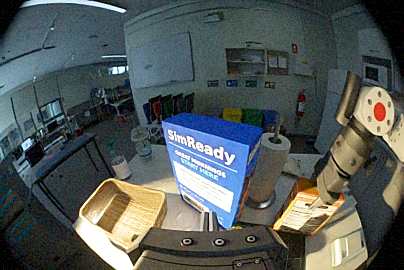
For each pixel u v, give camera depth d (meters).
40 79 1.759
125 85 6.396
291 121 1.952
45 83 2.028
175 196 0.452
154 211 0.387
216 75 2.011
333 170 0.133
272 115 1.718
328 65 1.147
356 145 0.079
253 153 0.190
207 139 0.212
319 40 0.998
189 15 1.546
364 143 0.063
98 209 0.345
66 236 0.494
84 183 1.413
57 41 0.997
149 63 2.181
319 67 1.267
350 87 0.079
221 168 0.217
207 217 0.118
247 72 1.711
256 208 0.352
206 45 1.787
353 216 0.131
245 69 1.809
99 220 0.323
